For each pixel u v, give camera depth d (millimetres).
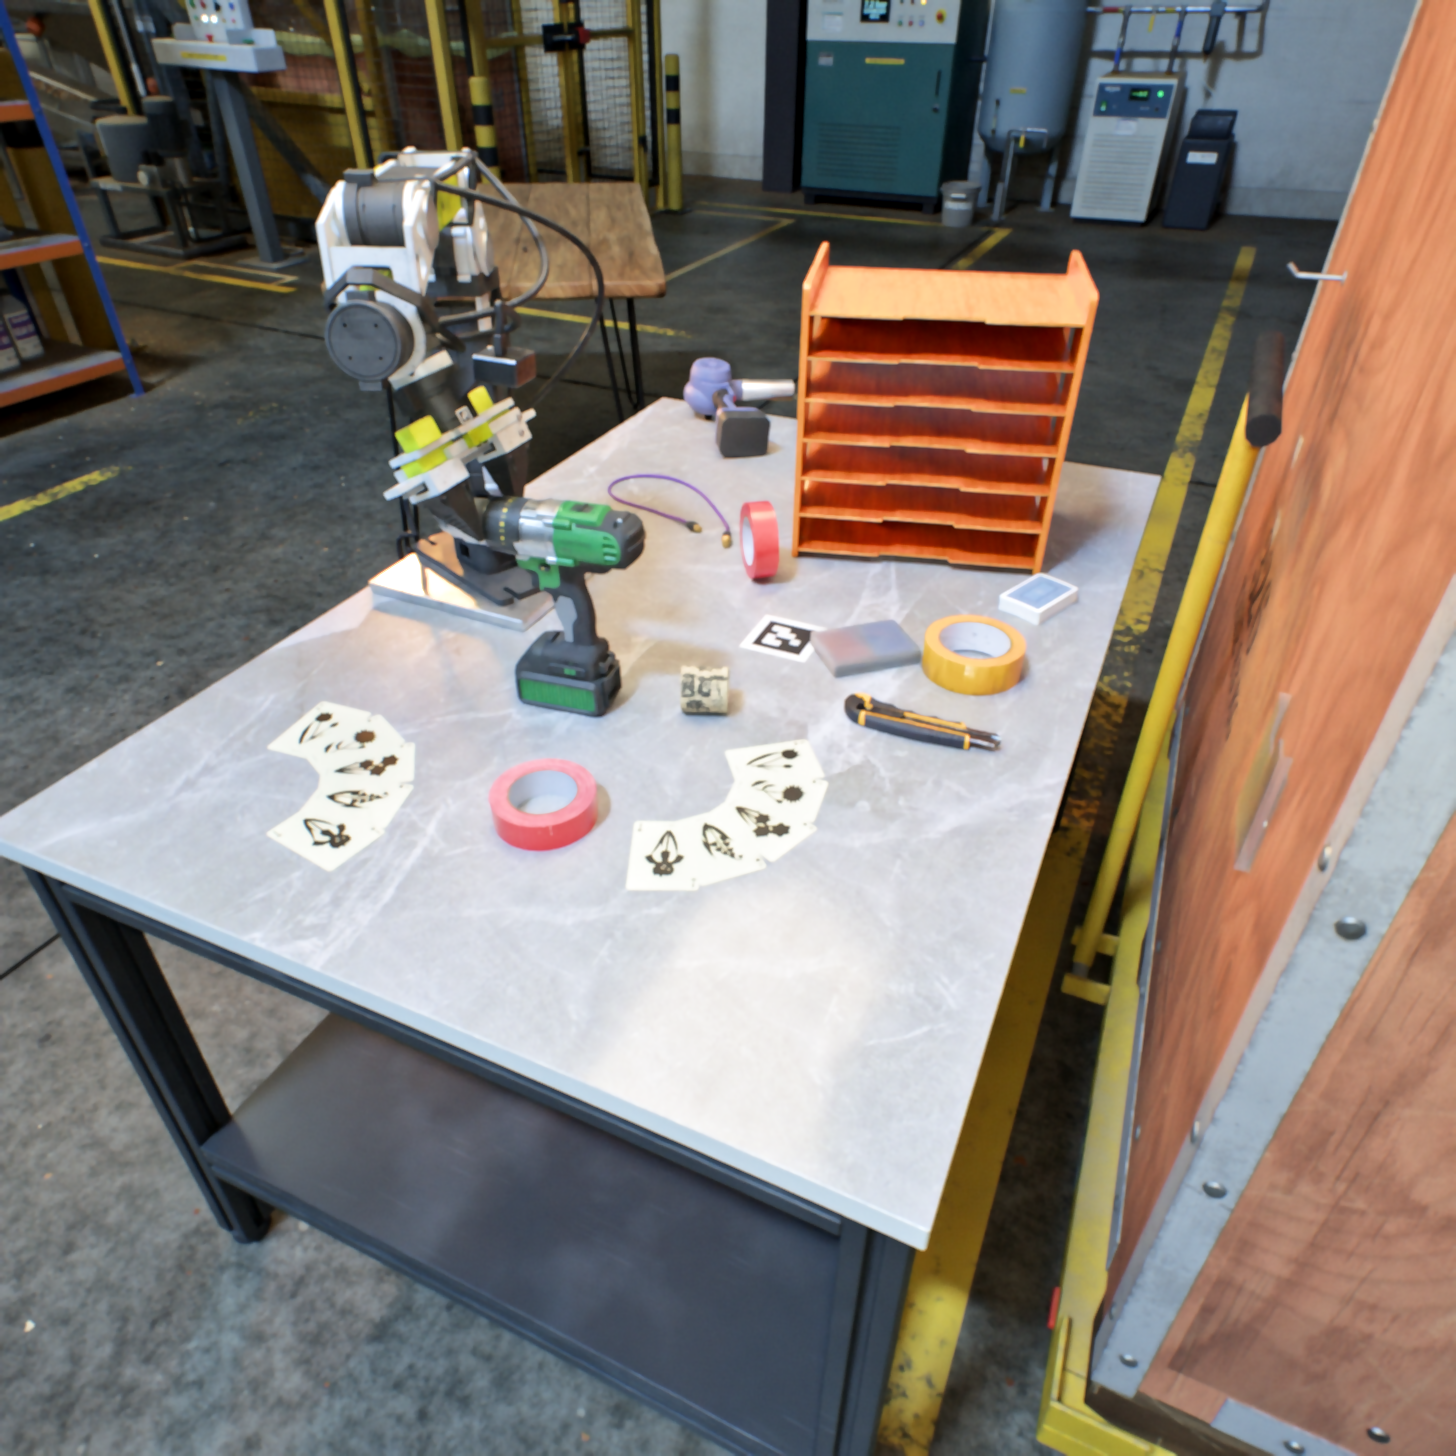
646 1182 1178
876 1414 839
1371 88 6457
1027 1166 1450
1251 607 1241
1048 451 1251
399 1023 836
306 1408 1210
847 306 1216
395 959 818
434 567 1327
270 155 6361
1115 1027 1399
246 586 2799
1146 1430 999
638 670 1159
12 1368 1249
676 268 5842
